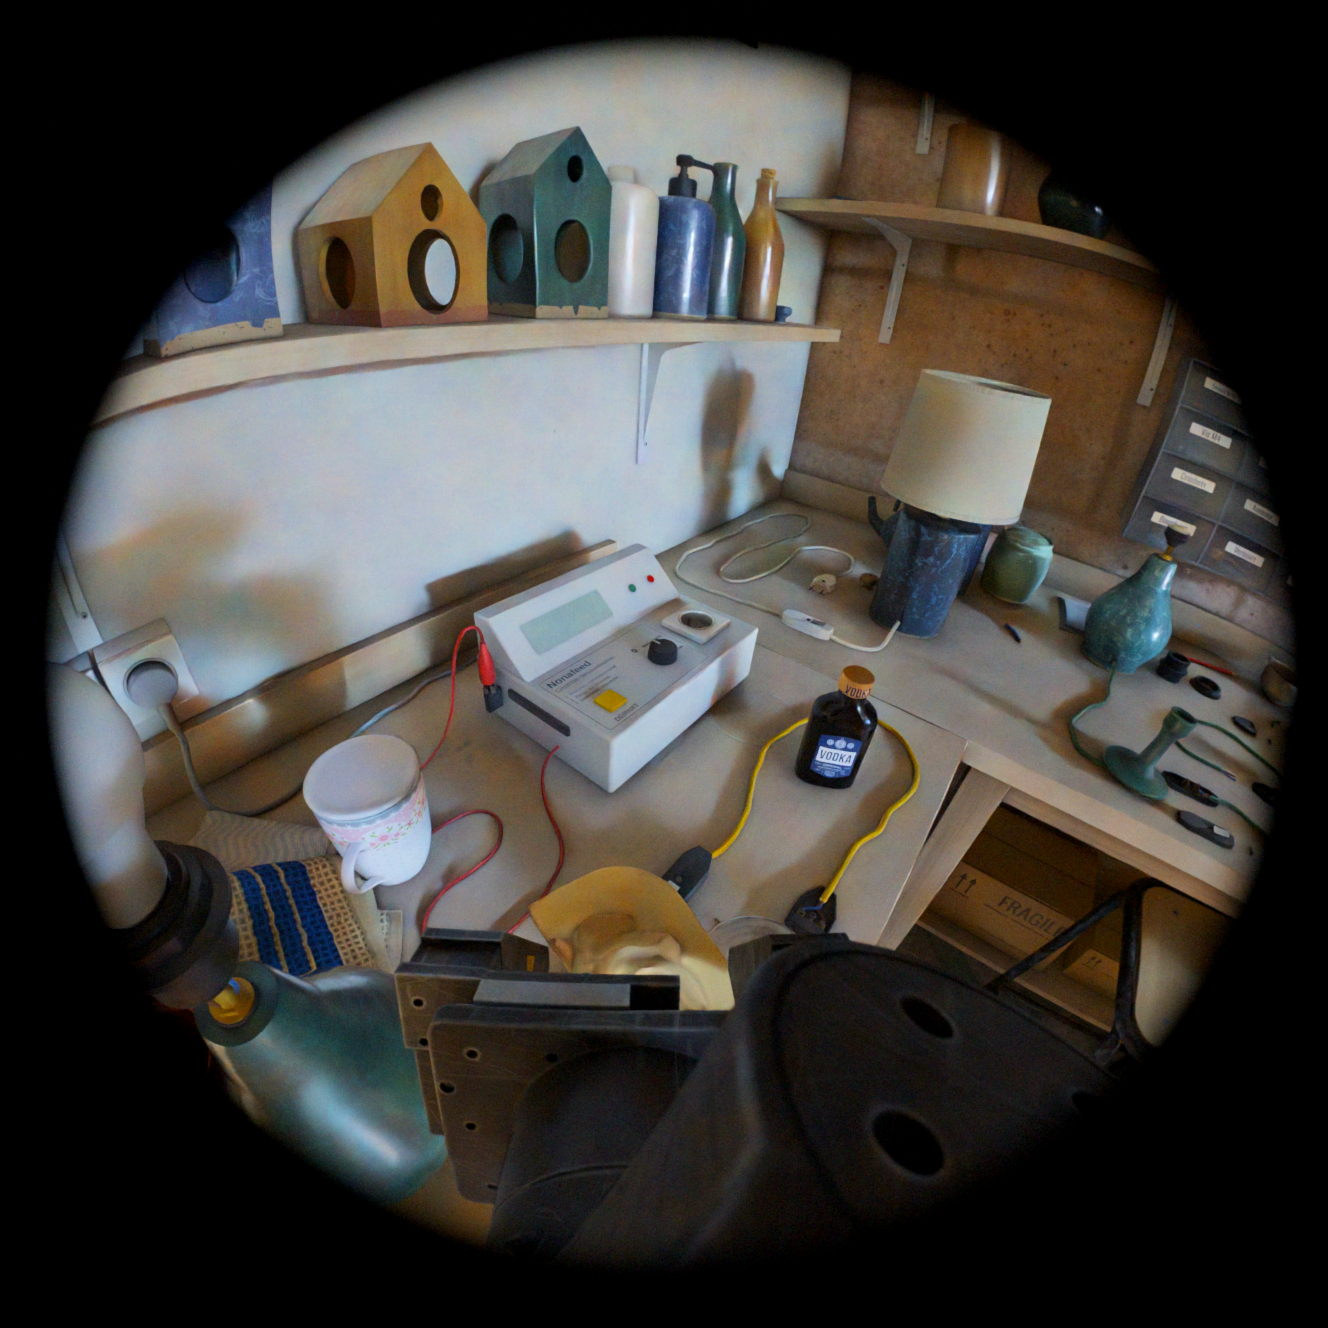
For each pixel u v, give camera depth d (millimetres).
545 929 241
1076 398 902
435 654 677
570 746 540
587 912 244
